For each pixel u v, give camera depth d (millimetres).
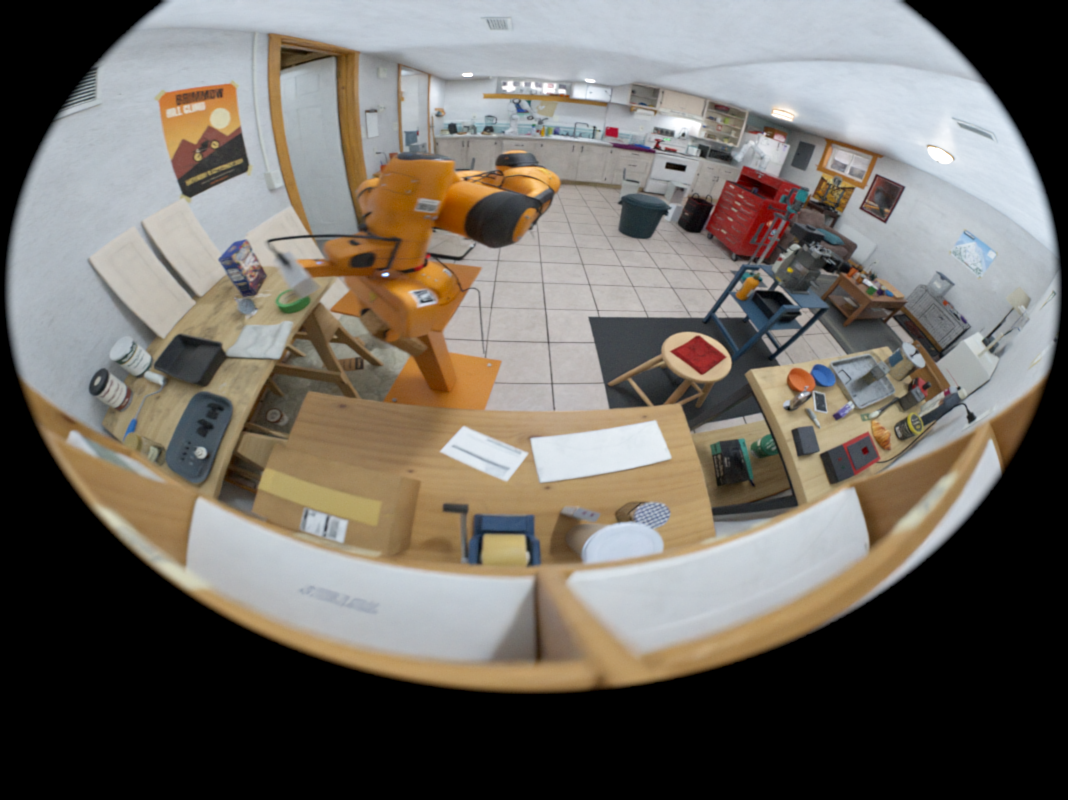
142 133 297
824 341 1706
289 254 292
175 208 575
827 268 1121
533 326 1737
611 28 949
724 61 1097
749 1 316
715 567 77
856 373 607
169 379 424
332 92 1436
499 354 1537
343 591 55
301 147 1757
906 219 2014
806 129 3054
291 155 1799
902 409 445
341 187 2087
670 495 376
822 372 622
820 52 463
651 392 1362
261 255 1094
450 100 3741
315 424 444
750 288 1460
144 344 477
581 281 2167
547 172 617
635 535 207
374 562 86
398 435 461
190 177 611
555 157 4093
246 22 309
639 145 4034
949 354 497
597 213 3423
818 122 2205
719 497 697
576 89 3427
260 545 65
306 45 822
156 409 333
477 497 373
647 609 55
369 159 2128
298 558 68
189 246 664
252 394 480
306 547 79
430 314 370
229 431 380
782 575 52
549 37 1244
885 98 623
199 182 666
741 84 1869
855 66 498
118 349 324
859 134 1770
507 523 304
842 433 438
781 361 1542
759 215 2215
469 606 64
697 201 3150
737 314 1947
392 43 1209
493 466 429
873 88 605
